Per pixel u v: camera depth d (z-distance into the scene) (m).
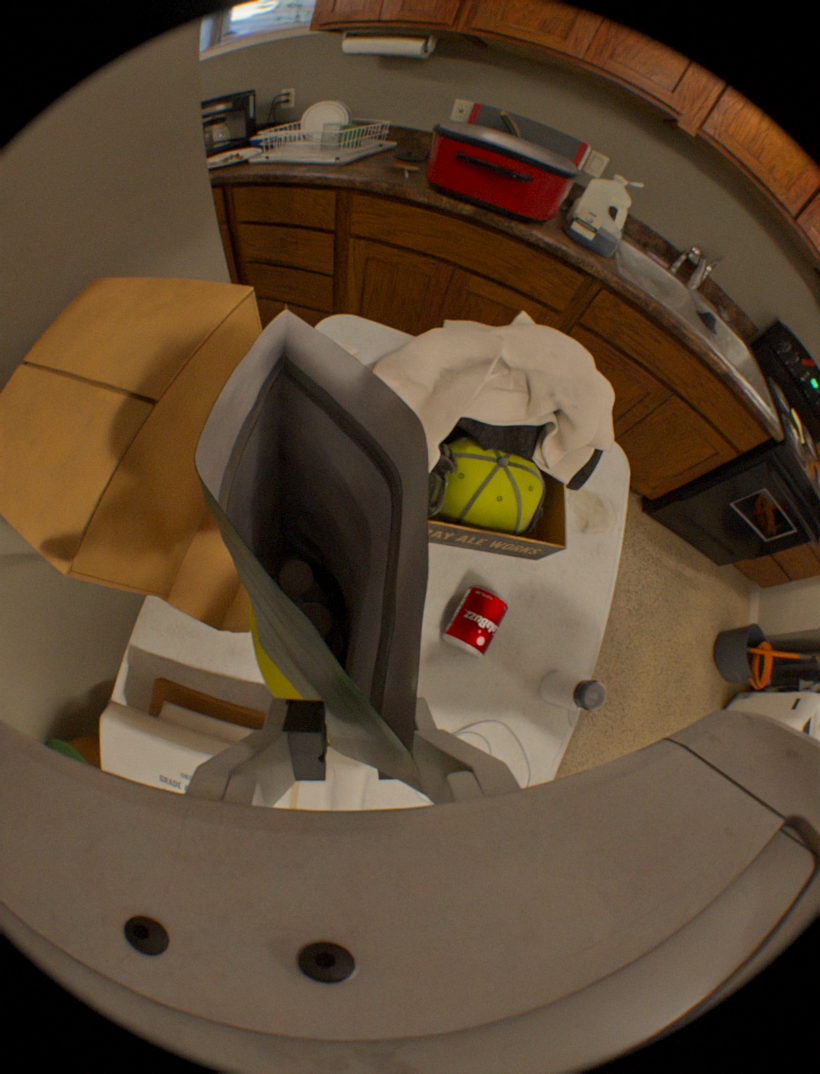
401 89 0.469
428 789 0.071
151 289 0.171
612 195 0.489
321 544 0.171
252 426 0.095
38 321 0.151
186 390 0.175
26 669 0.255
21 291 0.108
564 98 0.338
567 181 0.443
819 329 0.453
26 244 0.077
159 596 0.228
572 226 0.602
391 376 0.391
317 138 0.627
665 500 1.344
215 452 0.074
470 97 0.462
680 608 1.449
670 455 1.118
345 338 0.619
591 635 0.546
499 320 0.957
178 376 0.161
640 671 1.326
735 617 1.524
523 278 0.769
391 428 0.091
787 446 0.652
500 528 0.500
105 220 0.147
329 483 0.131
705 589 1.515
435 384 0.392
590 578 0.572
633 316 0.707
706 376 0.722
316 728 0.073
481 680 0.500
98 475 0.136
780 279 0.460
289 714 0.078
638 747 1.232
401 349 0.366
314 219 0.749
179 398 0.172
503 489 0.455
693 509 1.224
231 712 0.408
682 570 1.508
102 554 0.150
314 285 1.029
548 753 0.483
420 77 0.398
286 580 0.181
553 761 0.481
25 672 0.252
